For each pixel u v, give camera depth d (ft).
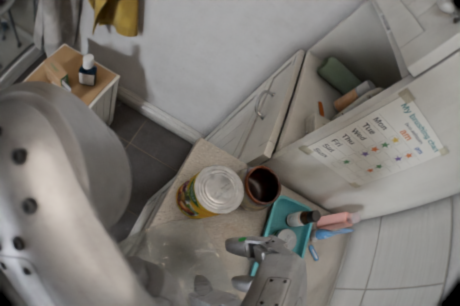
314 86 1.992
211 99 3.562
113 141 0.315
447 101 0.694
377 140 1.066
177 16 2.513
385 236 1.514
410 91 0.771
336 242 1.789
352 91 1.829
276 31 2.289
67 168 0.183
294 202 1.659
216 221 1.449
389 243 1.435
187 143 4.694
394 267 1.247
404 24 0.814
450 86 0.636
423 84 0.711
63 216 0.170
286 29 2.225
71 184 0.181
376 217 1.722
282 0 1.959
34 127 0.174
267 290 0.497
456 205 1.053
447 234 0.990
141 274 0.251
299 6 1.947
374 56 1.928
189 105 3.863
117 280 0.177
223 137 3.105
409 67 0.700
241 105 3.209
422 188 1.189
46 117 0.186
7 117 0.166
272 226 1.582
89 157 0.213
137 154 4.189
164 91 3.785
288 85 1.941
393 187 1.307
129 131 4.273
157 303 0.202
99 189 0.223
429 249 1.065
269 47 2.492
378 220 1.682
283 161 1.532
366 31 1.759
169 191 1.403
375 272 1.370
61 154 0.182
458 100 0.653
